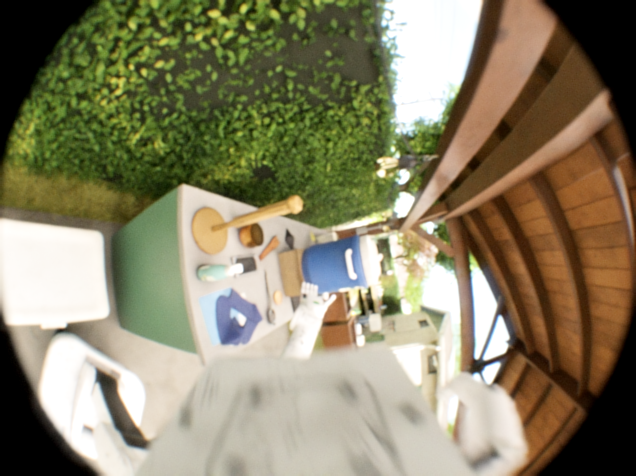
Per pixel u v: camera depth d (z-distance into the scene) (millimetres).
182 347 539
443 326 4961
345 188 1757
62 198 485
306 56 538
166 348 1032
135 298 673
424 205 854
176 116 624
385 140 1201
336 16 380
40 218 352
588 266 442
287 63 557
